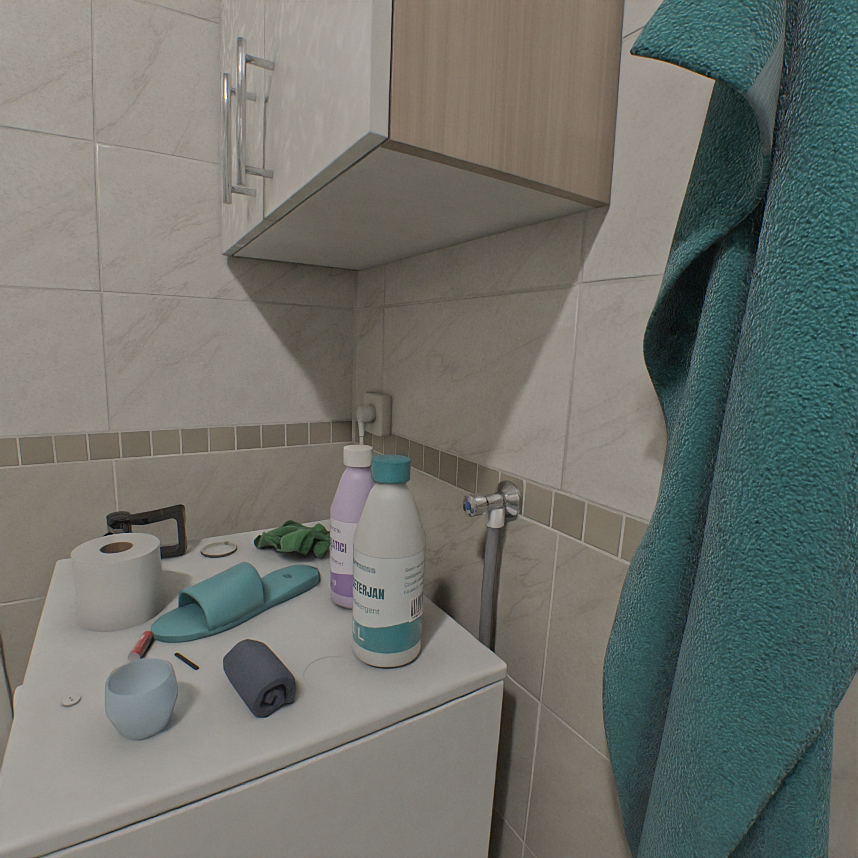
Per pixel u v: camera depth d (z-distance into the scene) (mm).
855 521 262
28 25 721
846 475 258
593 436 564
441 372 824
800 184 261
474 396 751
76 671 551
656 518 383
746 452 292
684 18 264
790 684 285
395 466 561
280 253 883
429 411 864
